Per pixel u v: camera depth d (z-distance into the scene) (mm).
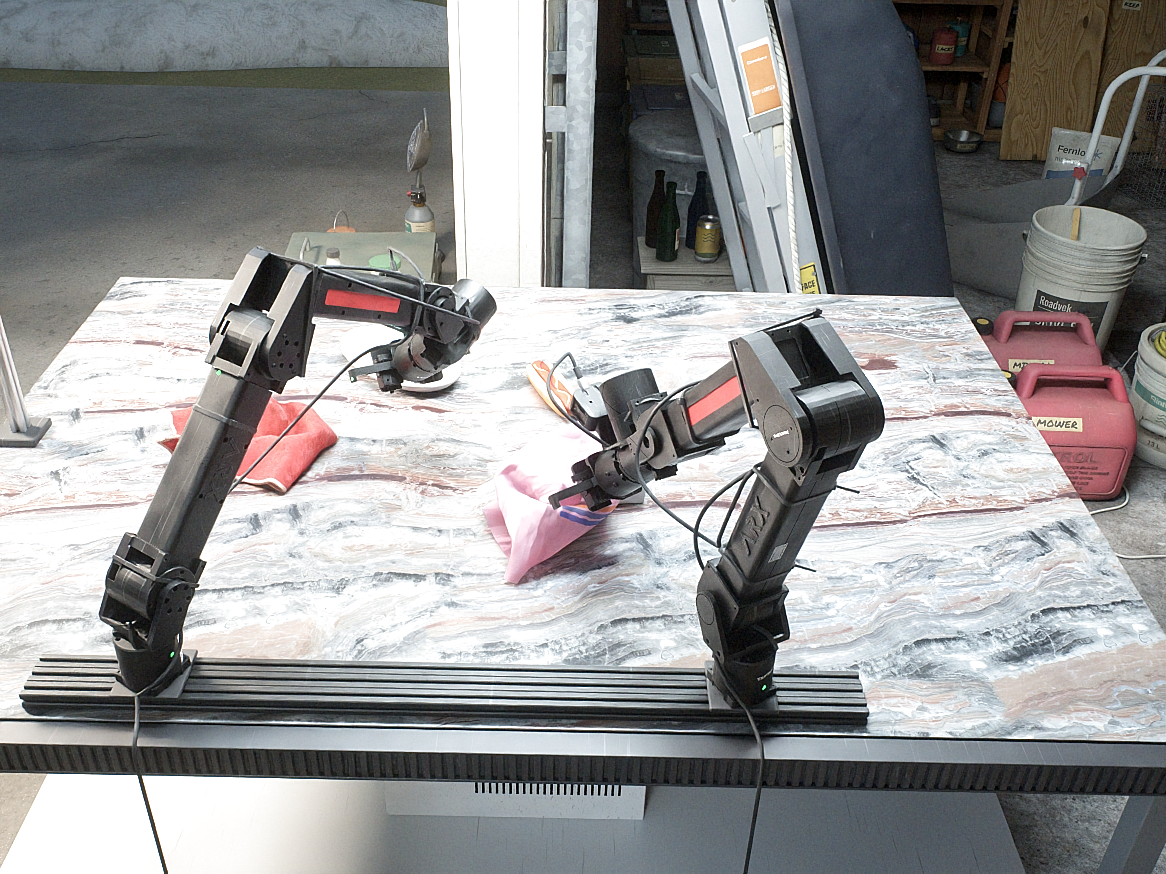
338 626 1280
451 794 1679
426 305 1183
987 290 3817
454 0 2043
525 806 1693
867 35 2181
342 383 1729
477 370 1772
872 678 1232
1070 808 2031
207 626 1275
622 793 1676
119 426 1613
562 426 1642
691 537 1432
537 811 1699
